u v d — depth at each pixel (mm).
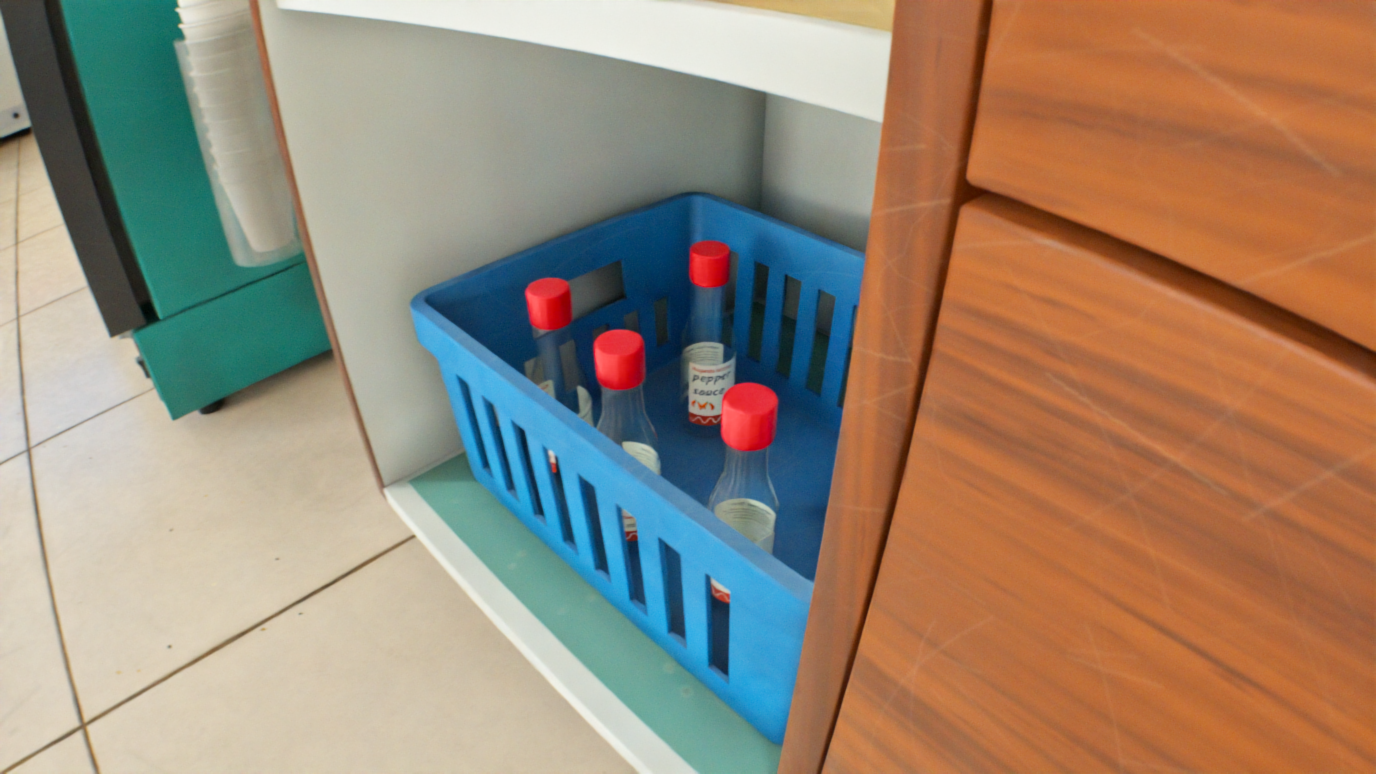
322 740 544
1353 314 88
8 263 1312
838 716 241
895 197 143
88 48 575
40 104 563
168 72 647
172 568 676
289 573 682
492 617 524
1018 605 161
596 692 466
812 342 652
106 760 501
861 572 201
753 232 648
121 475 784
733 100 701
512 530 578
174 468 797
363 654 613
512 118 545
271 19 387
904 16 124
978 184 127
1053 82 108
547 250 590
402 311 554
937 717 200
